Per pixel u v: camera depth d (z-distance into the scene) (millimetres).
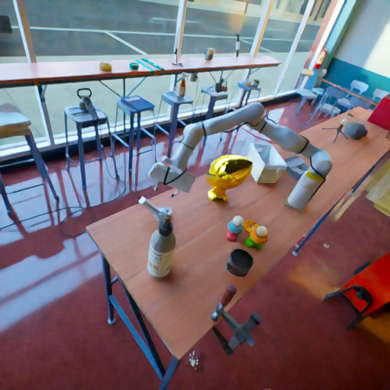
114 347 1631
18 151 2574
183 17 2929
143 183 2876
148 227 1084
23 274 1865
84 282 1907
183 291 899
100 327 1702
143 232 1059
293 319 2007
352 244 2793
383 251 2805
